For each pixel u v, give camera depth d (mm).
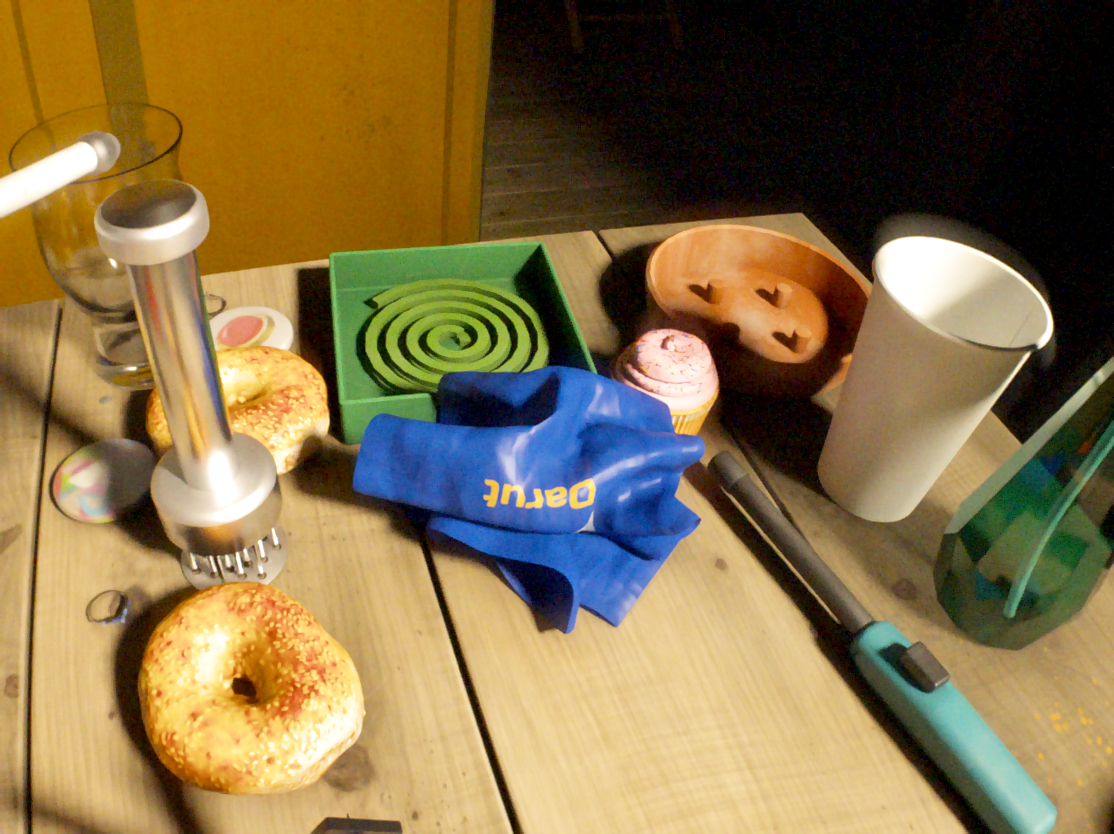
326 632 358
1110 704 379
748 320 563
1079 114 1931
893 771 348
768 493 461
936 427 393
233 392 444
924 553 440
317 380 446
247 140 1455
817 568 399
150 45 1275
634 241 631
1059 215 2250
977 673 388
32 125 1285
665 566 418
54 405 449
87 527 393
